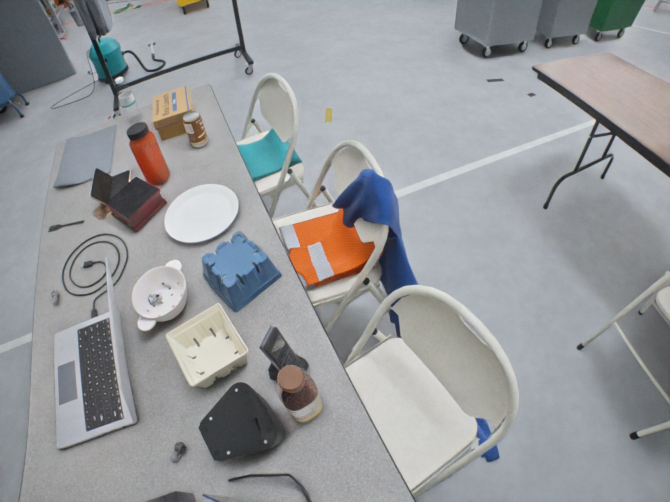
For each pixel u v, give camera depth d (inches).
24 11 119.71
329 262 50.70
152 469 25.49
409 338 37.64
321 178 55.07
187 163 48.95
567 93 59.12
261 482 25.12
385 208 40.82
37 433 26.90
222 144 51.05
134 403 29.03
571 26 129.04
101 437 26.93
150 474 25.22
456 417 37.93
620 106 55.77
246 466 25.92
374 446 26.68
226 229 41.19
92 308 35.24
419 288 34.63
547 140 95.07
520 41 124.88
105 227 42.45
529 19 118.40
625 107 55.62
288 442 27.14
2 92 116.93
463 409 33.17
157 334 33.37
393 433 37.54
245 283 34.16
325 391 29.73
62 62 139.06
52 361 31.33
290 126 57.94
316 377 30.53
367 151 44.70
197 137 49.42
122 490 24.30
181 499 21.67
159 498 21.23
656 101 57.30
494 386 30.47
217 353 31.88
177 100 53.06
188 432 27.59
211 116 55.94
